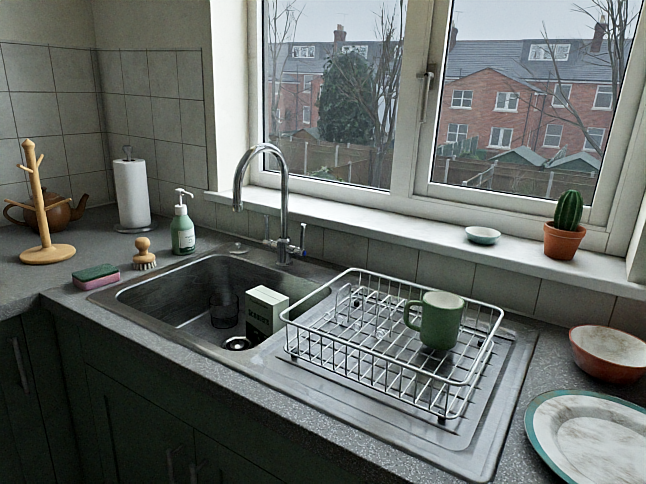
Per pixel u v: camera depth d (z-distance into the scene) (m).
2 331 1.049
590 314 0.983
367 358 0.872
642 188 1.008
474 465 0.626
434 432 0.692
